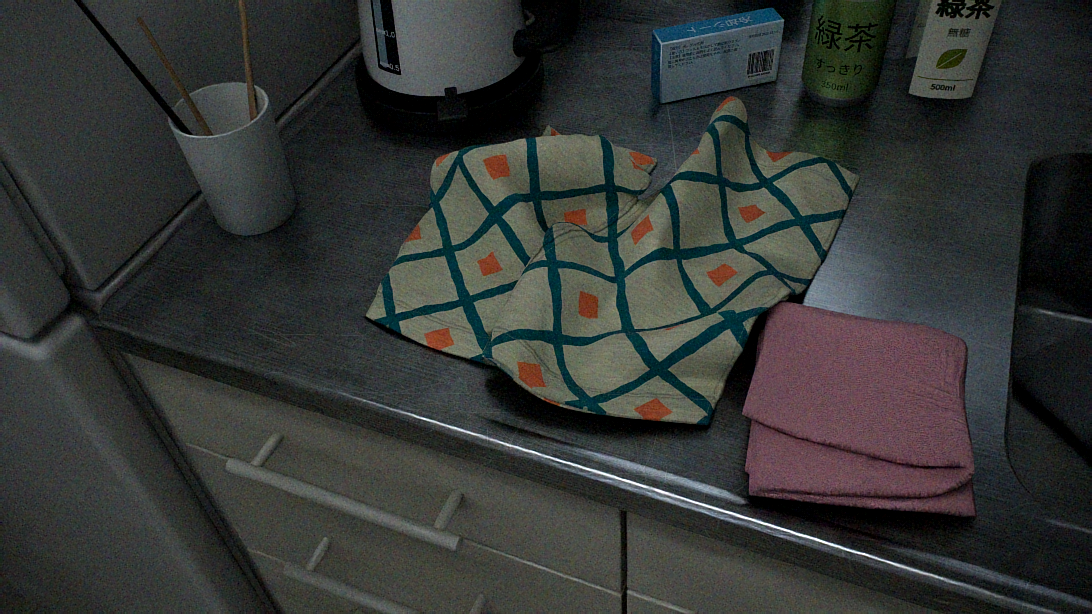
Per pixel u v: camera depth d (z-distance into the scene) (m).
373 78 0.860
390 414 0.620
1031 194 0.792
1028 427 0.790
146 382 0.834
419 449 0.672
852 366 0.594
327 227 0.763
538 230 0.699
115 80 0.719
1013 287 0.664
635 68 0.907
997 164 0.764
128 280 0.730
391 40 0.807
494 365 0.637
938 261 0.688
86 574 1.139
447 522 0.677
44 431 0.829
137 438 0.835
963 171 0.761
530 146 0.704
